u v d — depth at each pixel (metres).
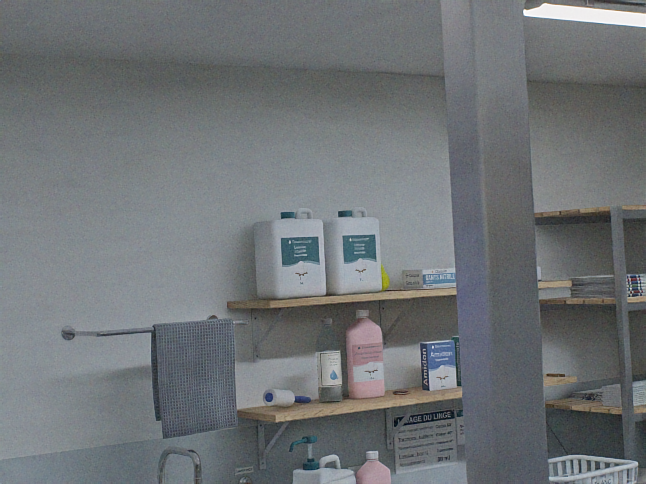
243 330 4.028
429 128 4.496
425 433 4.415
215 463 3.948
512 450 1.602
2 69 3.622
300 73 4.198
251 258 4.057
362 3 3.193
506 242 1.613
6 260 3.601
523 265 1.628
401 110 4.429
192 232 3.942
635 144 5.093
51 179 3.689
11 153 3.625
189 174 3.946
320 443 4.171
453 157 1.639
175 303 3.897
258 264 3.956
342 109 4.287
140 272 3.835
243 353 4.024
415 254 4.433
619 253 4.334
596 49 4.113
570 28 3.703
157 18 3.245
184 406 3.639
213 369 3.697
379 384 4.127
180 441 3.883
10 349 3.595
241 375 4.015
